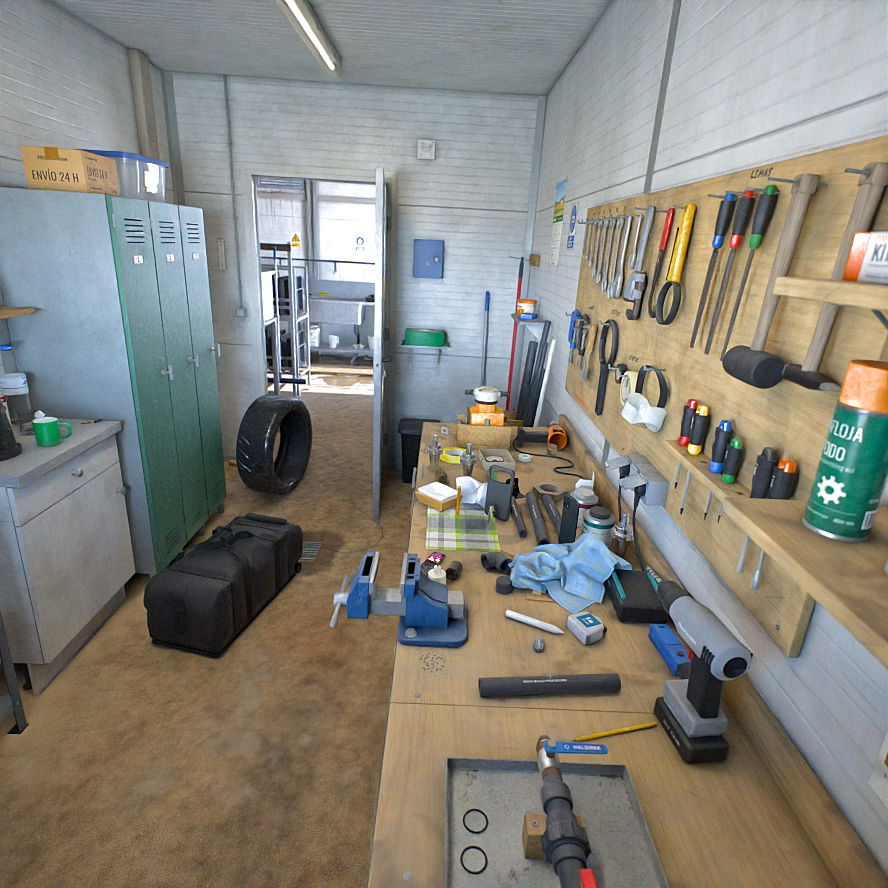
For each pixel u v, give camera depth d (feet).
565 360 8.940
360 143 12.277
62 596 7.181
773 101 3.547
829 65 3.046
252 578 8.463
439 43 9.192
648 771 3.090
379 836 2.678
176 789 6.068
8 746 6.474
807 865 2.670
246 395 14.108
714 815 2.873
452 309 13.433
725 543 3.699
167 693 7.294
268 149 12.309
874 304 1.692
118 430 8.059
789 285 2.104
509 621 4.245
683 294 4.525
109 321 7.867
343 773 6.337
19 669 7.571
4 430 6.584
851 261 1.991
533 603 4.475
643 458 5.116
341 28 8.790
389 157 12.365
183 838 5.593
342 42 9.413
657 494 4.640
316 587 9.630
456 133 12.217
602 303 6.783
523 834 2.655
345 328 28.169
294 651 8.132
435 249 12.772
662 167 5.308
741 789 3.021
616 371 5.867
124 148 10.523
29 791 5.982
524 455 7.520
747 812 2.900
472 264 13.100
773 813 2.904
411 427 13.504
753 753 3.243
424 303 13.385
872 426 2.019
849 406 2.068
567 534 5.214
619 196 6.574
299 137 12.234
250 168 12.424
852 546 2.120
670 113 5.184
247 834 5.656
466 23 8.303
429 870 2.548
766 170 3.444
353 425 18.036
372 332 28.243
